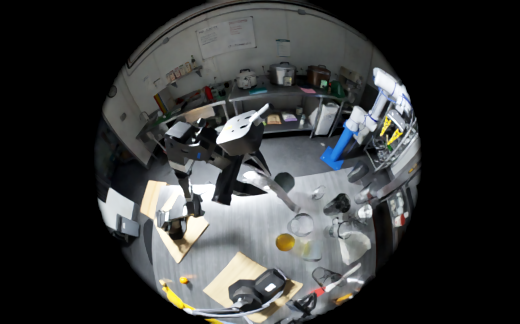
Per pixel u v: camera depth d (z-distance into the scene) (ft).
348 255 0.806
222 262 1.182
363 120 2.586
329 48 3.063
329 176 1.833
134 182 5.769
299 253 1.180
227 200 0.527
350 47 2.377
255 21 2.296
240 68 4.639
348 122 3.267
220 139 0.385
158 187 3.346
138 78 2.792
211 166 5.799
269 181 0.785
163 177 5.726
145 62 2.214
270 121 5.796
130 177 6.223
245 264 1.144
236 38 3.097
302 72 4.785
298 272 0.987
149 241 3.076
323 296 0.547
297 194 1.740
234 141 0.349
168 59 2.982
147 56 1.956
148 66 2.597
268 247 1.307
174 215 1.200
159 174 5.923
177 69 3.775
